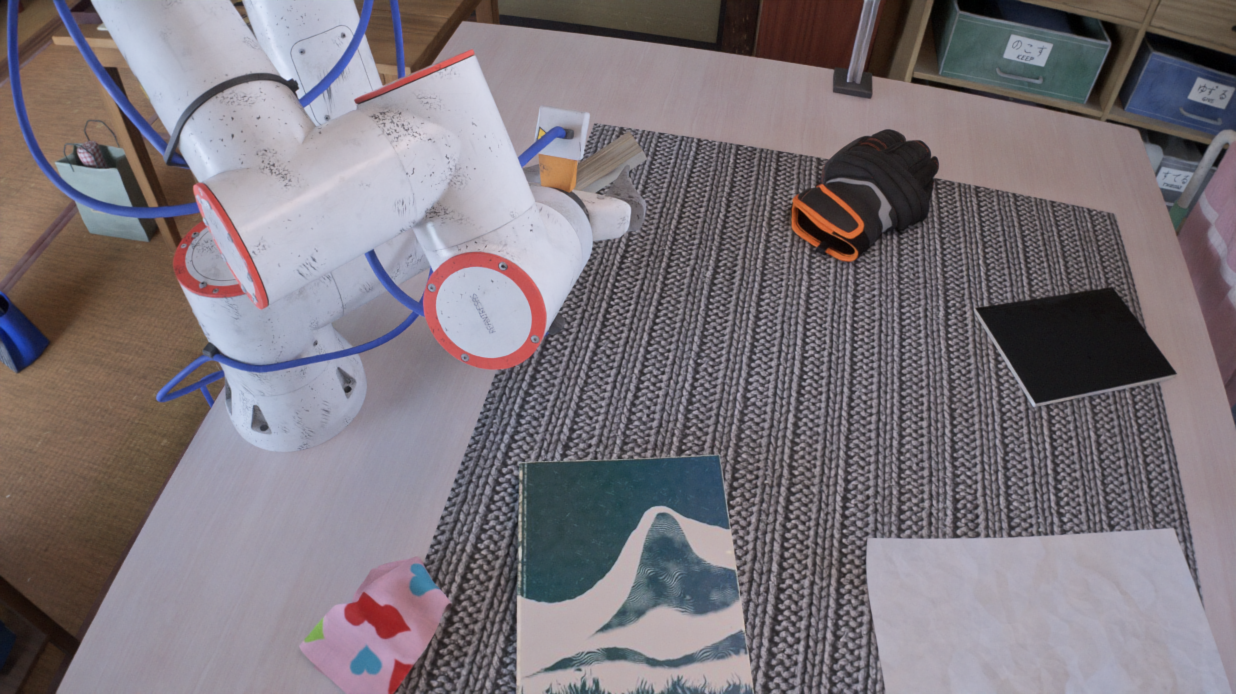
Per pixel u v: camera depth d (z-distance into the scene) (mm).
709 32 2837
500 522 792
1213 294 1084
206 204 432
